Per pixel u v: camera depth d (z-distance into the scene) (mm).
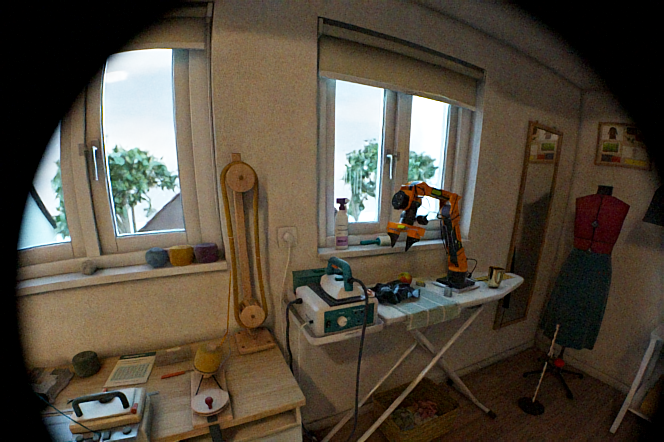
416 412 1803
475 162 1619
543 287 2418
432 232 1739
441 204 1303
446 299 1305
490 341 2273
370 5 1077
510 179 1793
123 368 988
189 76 964
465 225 1775
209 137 1068
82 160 889
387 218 1598
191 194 1132
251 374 1014
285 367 1060
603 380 2091
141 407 709
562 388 2051
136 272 1002
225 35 902
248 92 1006
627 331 1913
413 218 1140
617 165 1800
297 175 1191
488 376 2217
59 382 844
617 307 1968
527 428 1698
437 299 1303
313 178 1226
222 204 1096
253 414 837
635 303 1844
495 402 1935
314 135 1169
